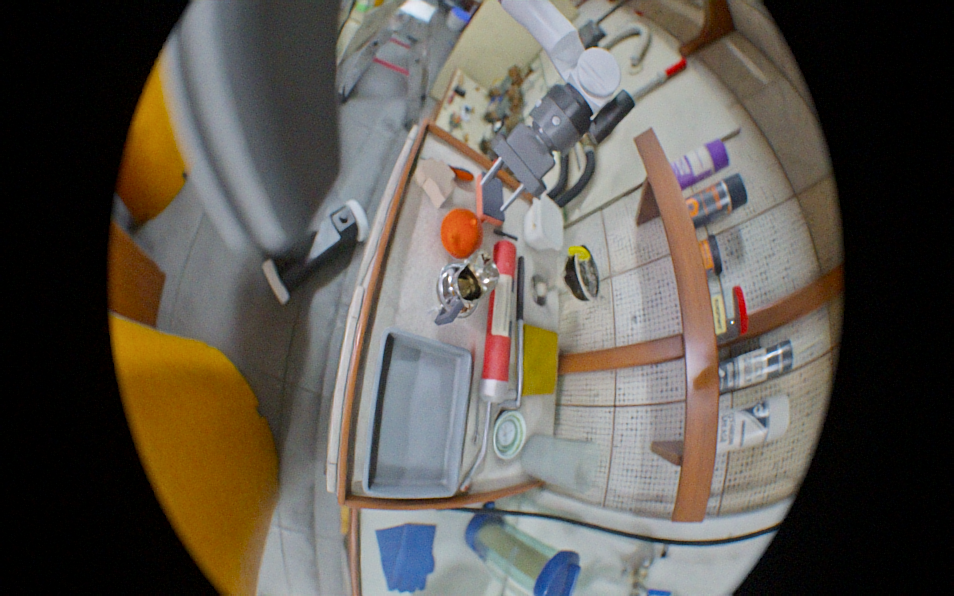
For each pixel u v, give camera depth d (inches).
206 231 24.40
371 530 12.48
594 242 25.76
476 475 15.10
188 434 5.80
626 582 7.54
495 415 17.51
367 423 11.94
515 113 44.95
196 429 7.43
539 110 11.71
